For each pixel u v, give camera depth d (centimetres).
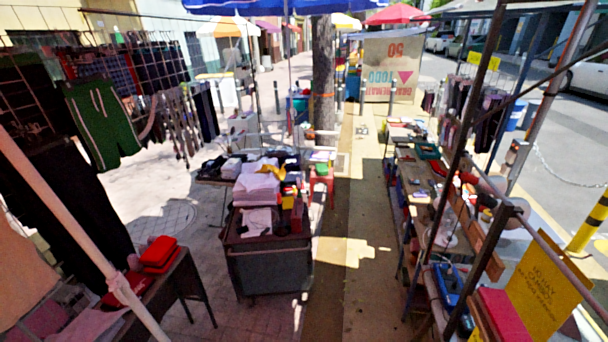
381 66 684.6
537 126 148.9
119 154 138.8
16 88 101.6
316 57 343.5
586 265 225.2
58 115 117.3
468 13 137.8
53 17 478.0
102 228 126.3
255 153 305.5
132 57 161.6
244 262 174.1
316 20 325.5
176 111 200.9
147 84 169.2
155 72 175.5
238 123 390.9
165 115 196.3
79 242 69.0
